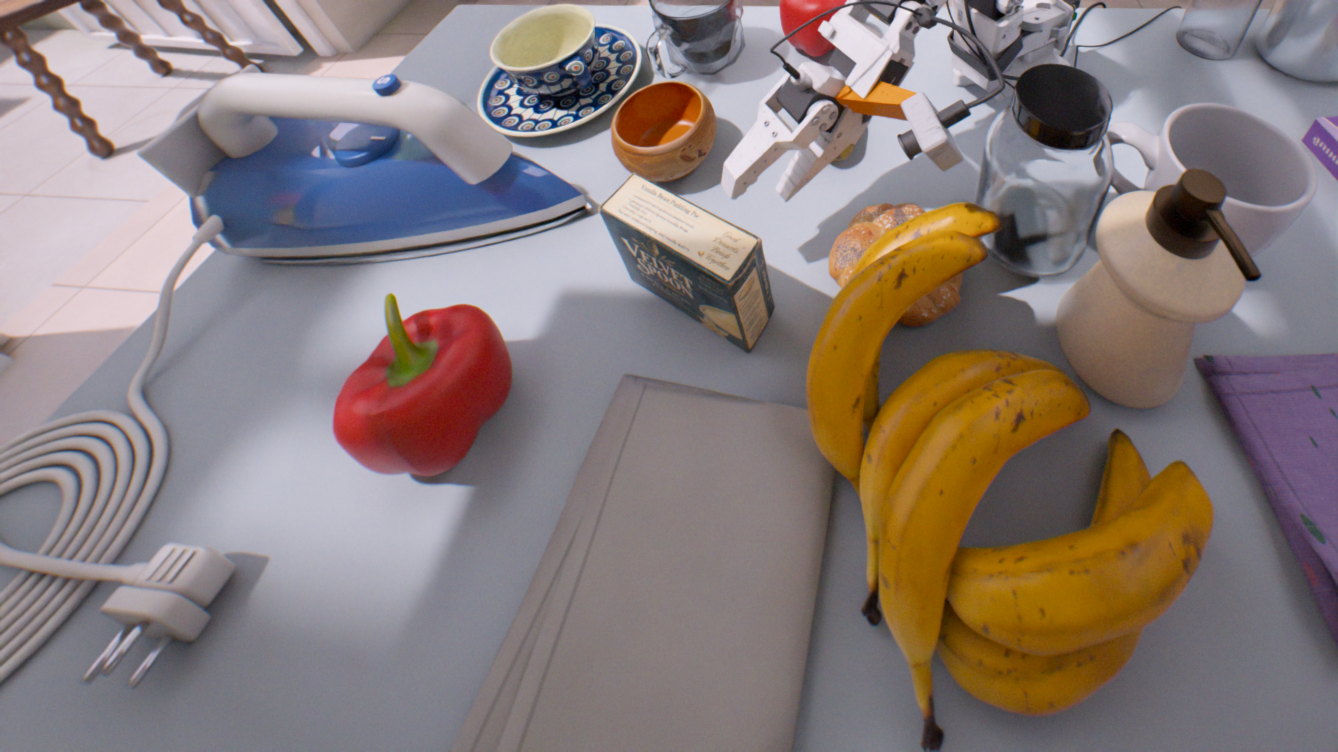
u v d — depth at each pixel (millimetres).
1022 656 245
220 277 444
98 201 1504
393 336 324
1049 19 515
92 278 1327
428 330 345
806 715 256
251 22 1833
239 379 383
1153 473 315
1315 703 250
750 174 367
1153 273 275
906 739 249
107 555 310
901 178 477
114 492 333
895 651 269
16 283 1329
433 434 304
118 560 313
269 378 383
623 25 667
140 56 1826
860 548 298
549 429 349
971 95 546
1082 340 335
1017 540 297
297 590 299
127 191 1525
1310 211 431
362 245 436
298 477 338
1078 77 353
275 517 323
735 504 303
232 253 444
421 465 308
